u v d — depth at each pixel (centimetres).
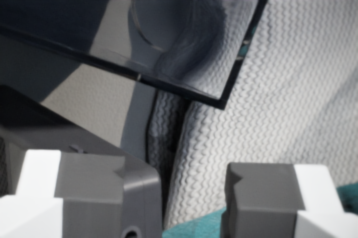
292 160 37.6
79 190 13.9
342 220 13.5
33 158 14.7
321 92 37.0
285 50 34.4
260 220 13.8
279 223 13.8
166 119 35.8
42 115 29.1
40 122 28.5
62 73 33.7
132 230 24.7
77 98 34.2
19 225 12.8
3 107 29.9
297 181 14.5
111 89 34.8
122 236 24.5
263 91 34.7
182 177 34.9
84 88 34.3
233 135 34.8
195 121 34.3
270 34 33.9
